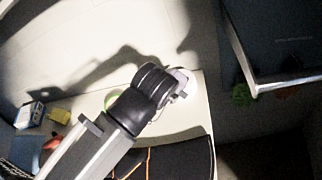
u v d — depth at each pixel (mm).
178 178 461
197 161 471
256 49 595
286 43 559
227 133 1193
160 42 609
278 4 440
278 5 442
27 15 461
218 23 521
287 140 1186
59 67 685
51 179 248
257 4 453
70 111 778
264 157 1181
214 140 1283
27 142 746
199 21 539
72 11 486
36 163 645
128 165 506
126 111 289
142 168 502
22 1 410
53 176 251
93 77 742
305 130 1120
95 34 569
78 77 739
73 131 239
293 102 905
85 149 268
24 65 656
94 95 789
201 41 603
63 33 551
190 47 625
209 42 605
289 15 464
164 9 507
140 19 533
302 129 1176
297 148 1117
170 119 609
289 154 1118
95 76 737
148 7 500
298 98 876
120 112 288
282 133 1234
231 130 1156
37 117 782
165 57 663
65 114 726
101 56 651
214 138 1253
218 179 1200
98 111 723
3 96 853
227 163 1252
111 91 770
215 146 1361
